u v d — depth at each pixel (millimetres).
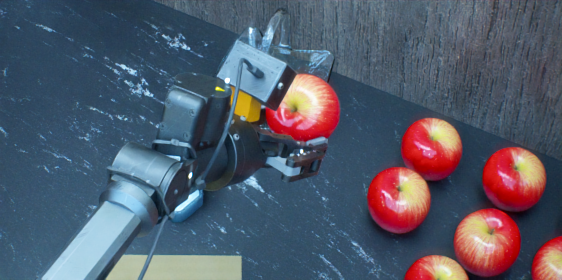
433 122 1434
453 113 1524
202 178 1030
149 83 1570
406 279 1294
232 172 1068
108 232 916
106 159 1479
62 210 1424
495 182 1385
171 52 1610
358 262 1375
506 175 1378
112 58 1601
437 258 1298
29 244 1389
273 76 1071
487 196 1414
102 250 901
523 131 1480
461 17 1391
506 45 1386
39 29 1639
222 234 1401
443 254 1384
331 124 1187
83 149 1490
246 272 1364
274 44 1611
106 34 1633
